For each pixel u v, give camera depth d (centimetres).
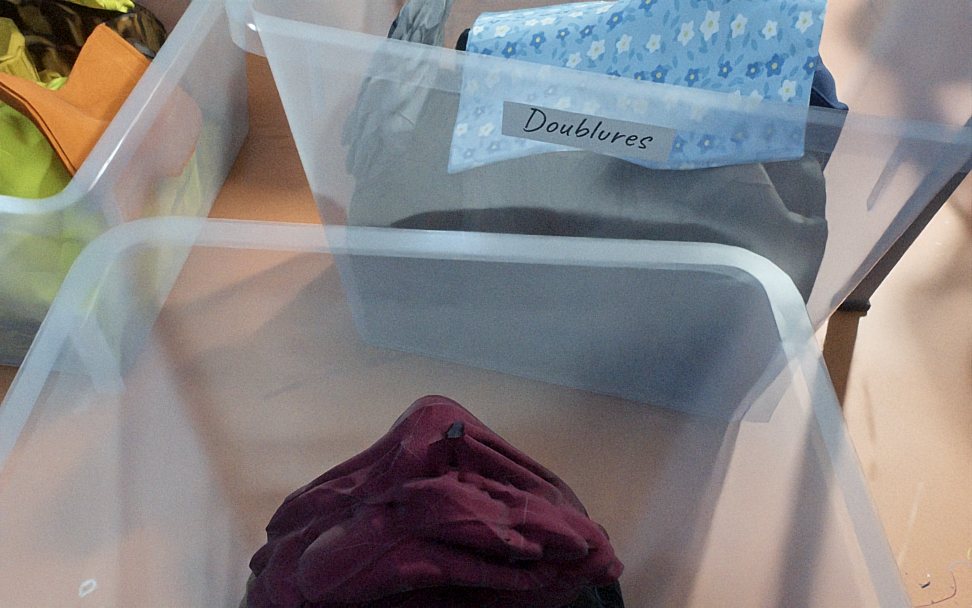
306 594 35.2
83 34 97.8
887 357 98.4
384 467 36.4
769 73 70.2
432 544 33.5
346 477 38.4
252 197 112.3
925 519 84.5
